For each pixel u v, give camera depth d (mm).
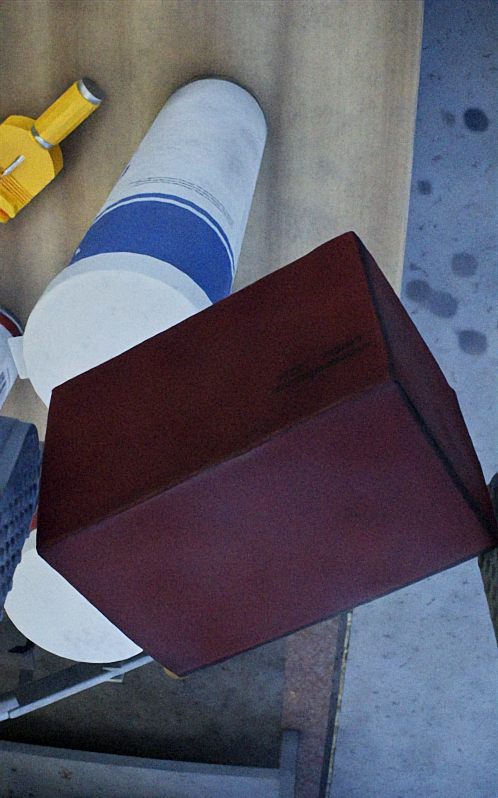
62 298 272
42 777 2069
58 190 507
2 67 472
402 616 1897
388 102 469
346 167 489
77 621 341
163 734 2153
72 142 492
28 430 193
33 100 481
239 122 422
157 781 2034
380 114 473
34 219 517
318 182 495
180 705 2092
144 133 487
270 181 496
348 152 485
